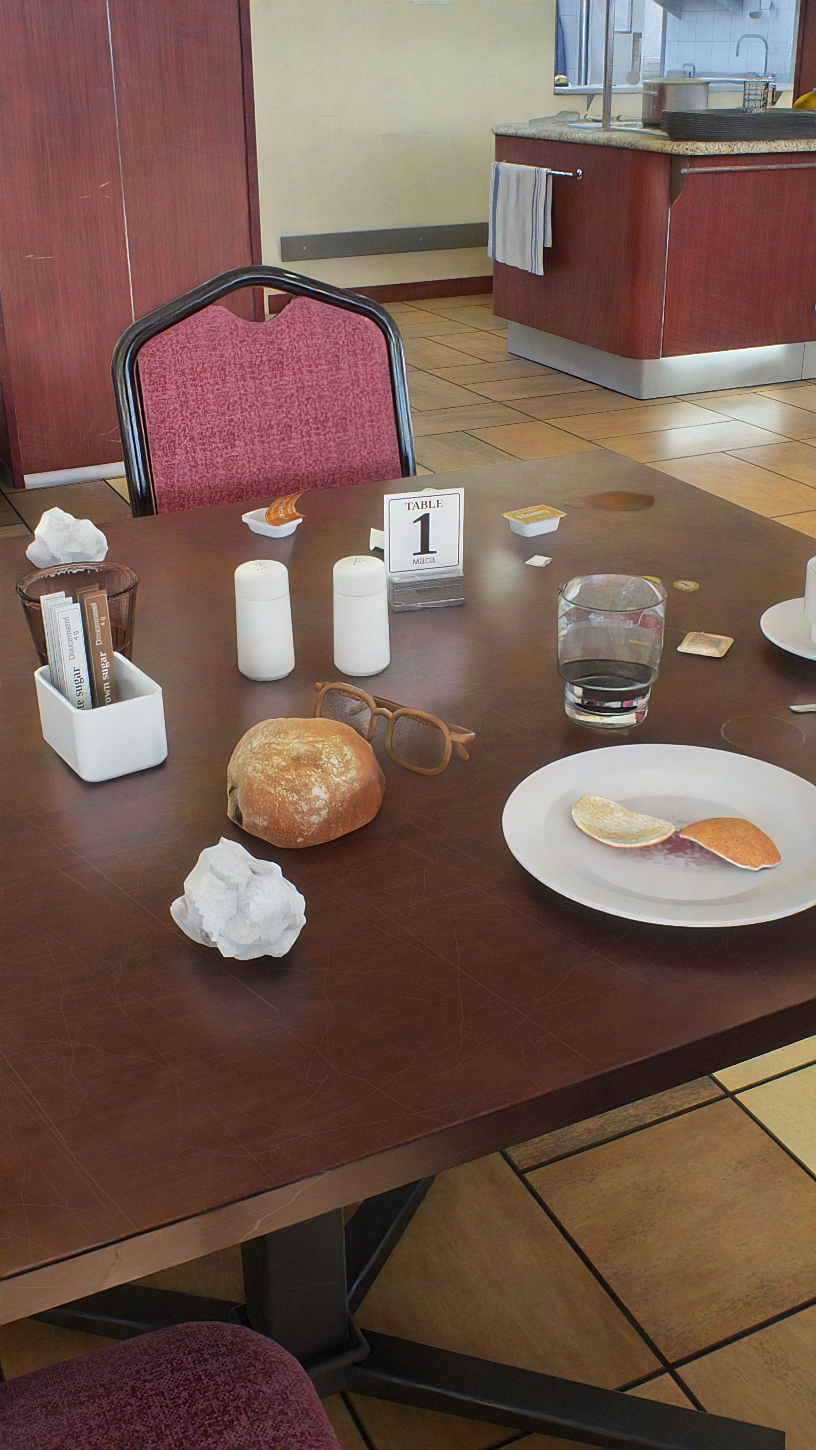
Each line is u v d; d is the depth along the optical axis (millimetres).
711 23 9610
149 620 1200
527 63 6818
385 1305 1463
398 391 1862
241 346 1743
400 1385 1313
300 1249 1254
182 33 3860
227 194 4093
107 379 4157
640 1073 682
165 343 1705
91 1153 625
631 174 4692
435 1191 1610
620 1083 679
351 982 738
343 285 6867
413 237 6893
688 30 9845
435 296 7088
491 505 1479
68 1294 580
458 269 7097
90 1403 820
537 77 6869
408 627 1178
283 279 1767
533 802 871
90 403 4164
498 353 5840
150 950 766
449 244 6989
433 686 1071
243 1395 827
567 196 5066
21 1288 568
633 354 4924
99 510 3961
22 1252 573
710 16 9603
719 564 1308
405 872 834
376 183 6733
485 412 4925
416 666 1105
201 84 3937
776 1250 1520
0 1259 570
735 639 1146
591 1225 1559
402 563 1207
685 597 1232
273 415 1775
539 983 735
